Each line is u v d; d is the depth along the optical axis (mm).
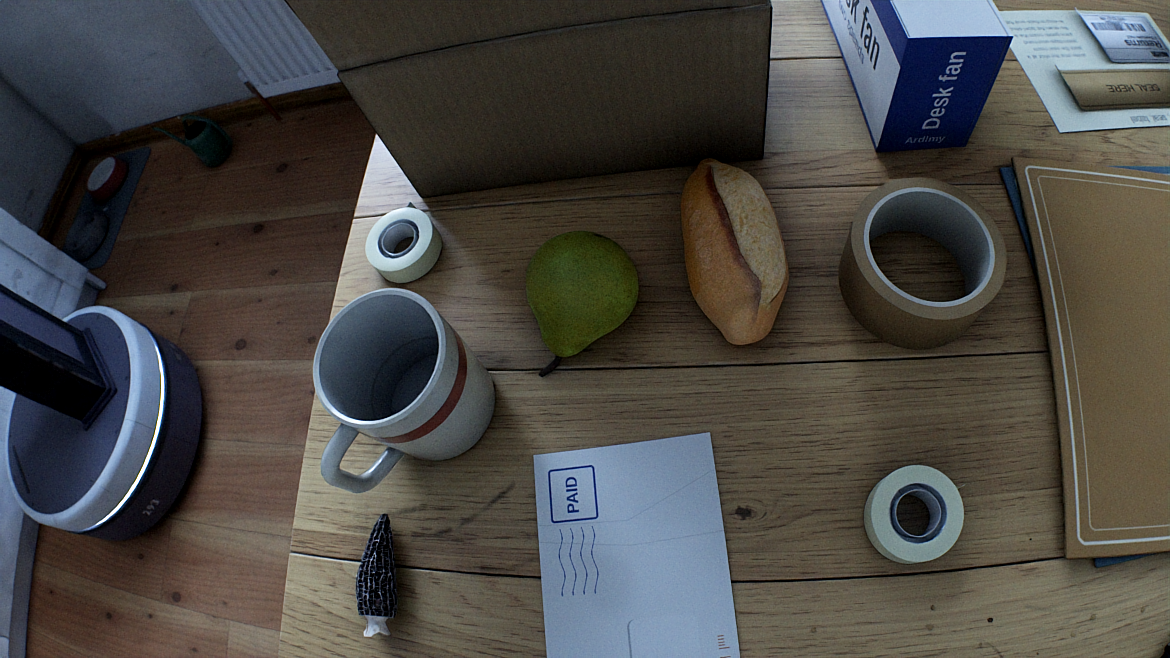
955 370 368
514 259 458
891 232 415
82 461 1050
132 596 1161
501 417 410
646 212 455
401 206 499
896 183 376
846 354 386
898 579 325
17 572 1175
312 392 1294
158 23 1389
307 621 372
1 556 1101
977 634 302
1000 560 316
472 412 374
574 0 325
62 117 1690
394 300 358
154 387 1151
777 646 323
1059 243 379
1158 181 381
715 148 444
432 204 493
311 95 1674
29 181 1639
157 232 1611
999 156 425
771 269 375
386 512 395
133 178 1742
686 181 432
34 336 949
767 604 334
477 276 458
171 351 1283
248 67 1444
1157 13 460
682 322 415
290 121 1680
